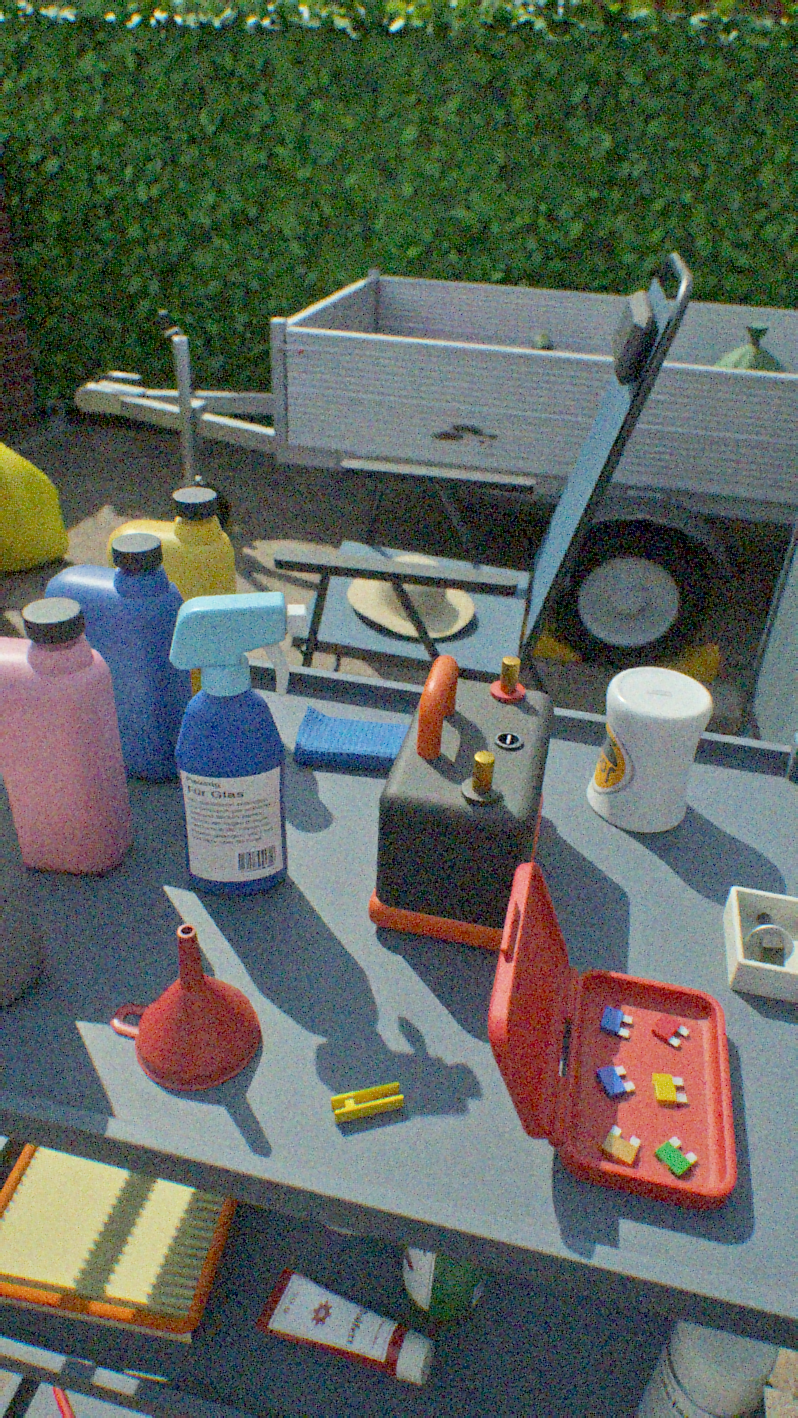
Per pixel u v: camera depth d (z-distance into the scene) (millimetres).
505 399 2630
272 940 691
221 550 848
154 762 820
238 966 669
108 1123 539
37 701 644
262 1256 846
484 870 647
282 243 4009
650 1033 628
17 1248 805
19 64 3897
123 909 711
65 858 722
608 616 2732
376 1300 818
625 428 1604
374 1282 831
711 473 2603
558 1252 489
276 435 2839
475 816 628
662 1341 801
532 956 589
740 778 888
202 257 4109
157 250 4162
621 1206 533
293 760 878
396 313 3633
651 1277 480
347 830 800
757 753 900
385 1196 510
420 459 2777
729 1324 483
